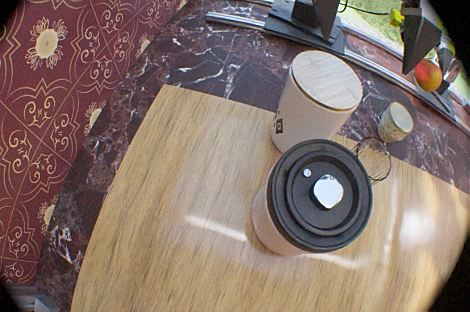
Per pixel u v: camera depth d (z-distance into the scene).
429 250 0.300
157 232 0.328
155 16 0.468
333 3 0.124
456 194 0.347
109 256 0.308
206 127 0.401
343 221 0.218
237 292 0.295
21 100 0.211
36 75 0.225
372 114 0.427
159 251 0.317
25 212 0.257
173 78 0.447
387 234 0.323
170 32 0.513
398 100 0.451
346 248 0.318
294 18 0.498
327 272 0.304
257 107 0.421
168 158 0.377
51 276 0.281
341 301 0.281
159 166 0.371
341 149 0.246
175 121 0.405
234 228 0.334
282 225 0.211
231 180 0.364
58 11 0.209
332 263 0.309
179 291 0.293
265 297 0.291
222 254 0.318
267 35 0.512
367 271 0.299
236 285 0.299
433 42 0.109
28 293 0.219
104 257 0.307
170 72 0.454
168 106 0.418
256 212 0.303
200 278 0.303
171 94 0.429
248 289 0.297
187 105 0.419
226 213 0.343
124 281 0.294
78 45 0.285
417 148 0.397
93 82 0.362
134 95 0.430
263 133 0.398
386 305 0.266
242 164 0.375
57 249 0.304
